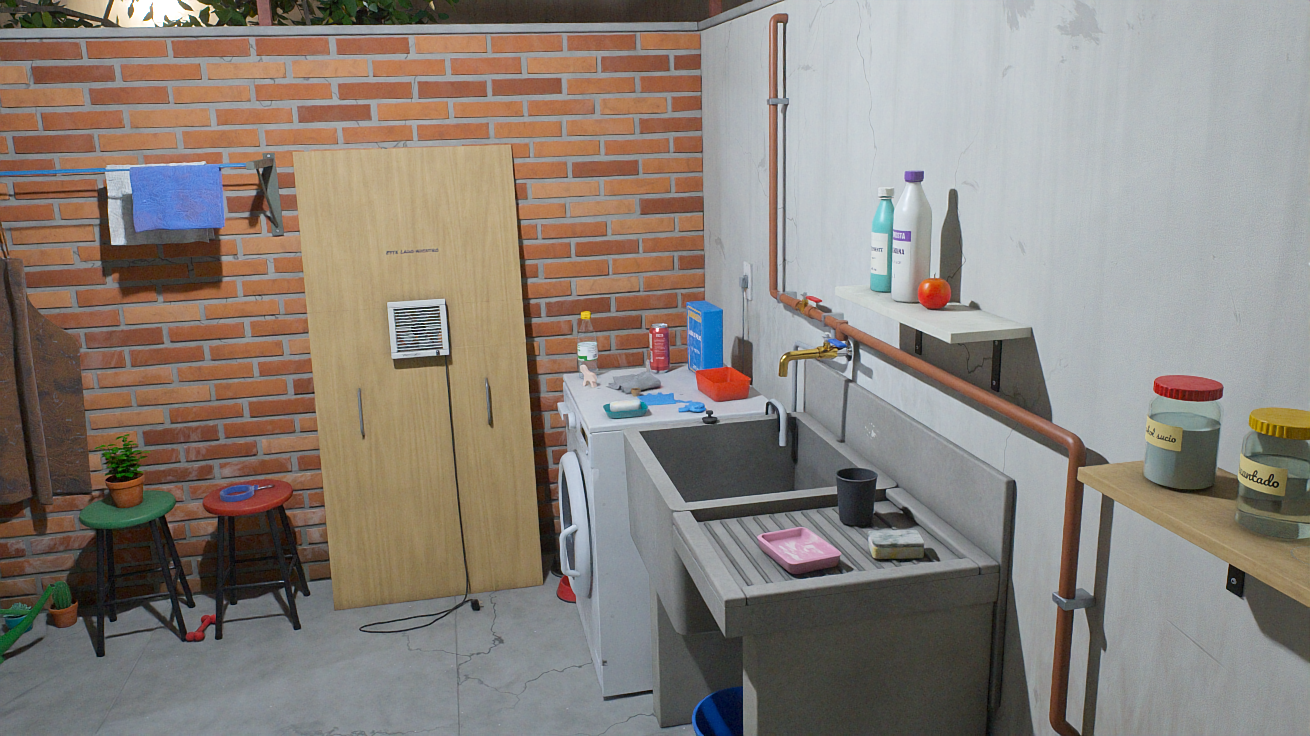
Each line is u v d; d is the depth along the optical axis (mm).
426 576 3529
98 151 3232
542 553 3884
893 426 2171
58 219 3253
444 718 2823
